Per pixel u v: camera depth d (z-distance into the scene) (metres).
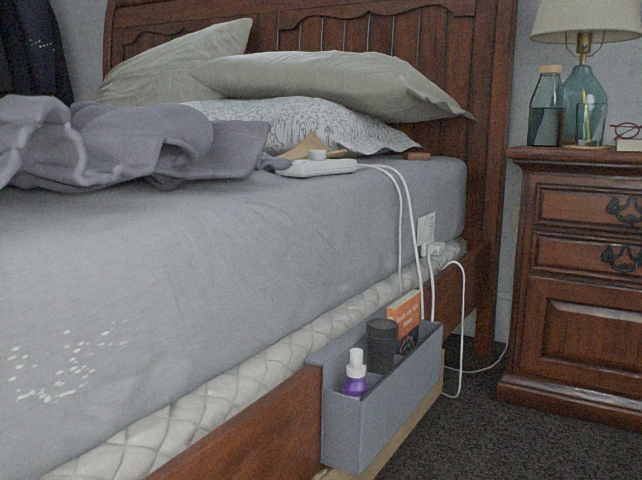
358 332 0.937
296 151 1.249
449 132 1.704
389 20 1.745
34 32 2.432
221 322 0.696
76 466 0.552
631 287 1.289
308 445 0.810
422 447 1.272
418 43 1.709
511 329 1.448
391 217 1.136
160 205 0.654
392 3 1.727
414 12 1.705
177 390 0.640
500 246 1.734
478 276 1.591
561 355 1.388
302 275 0.860
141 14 2.244
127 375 0.572
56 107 0.530
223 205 0.712
